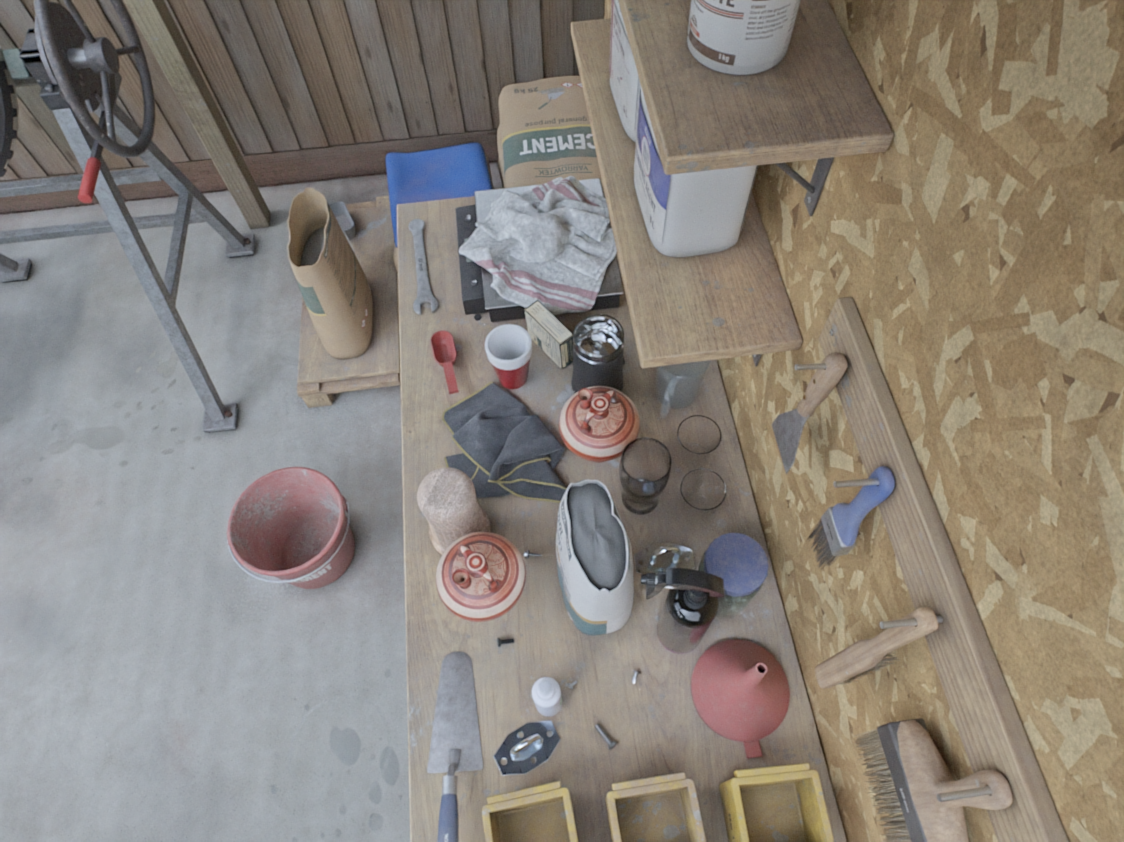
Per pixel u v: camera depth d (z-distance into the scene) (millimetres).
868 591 901
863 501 800
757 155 712
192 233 2850
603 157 1186
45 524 2279
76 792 1916
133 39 1881
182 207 2324
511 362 1336
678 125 723
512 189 1626
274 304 2674
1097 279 487
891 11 694
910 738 743
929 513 714
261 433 2418
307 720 1989
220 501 2304
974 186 603
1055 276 524
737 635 1211
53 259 2800
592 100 1253
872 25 731
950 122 624
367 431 2413
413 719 1159
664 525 1305
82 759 1954
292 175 2934
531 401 1433
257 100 2638
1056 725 582
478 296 1492
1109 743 527
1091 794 552
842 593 983
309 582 2078
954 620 675
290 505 2180
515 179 2148
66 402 2491
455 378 1425
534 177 2145
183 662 2069
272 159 2857
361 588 2161
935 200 660
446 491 1148
